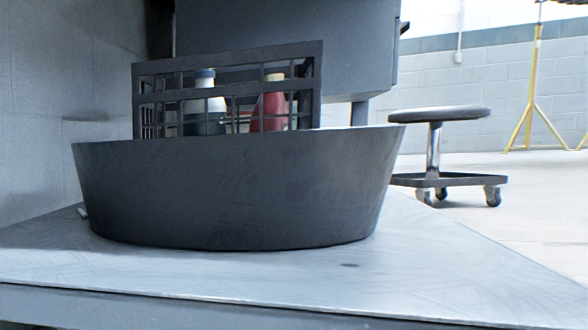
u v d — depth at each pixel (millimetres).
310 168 474
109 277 459
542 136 5633
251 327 378
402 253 487
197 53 1503
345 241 530
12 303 478
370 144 494
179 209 531
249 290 397
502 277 394
